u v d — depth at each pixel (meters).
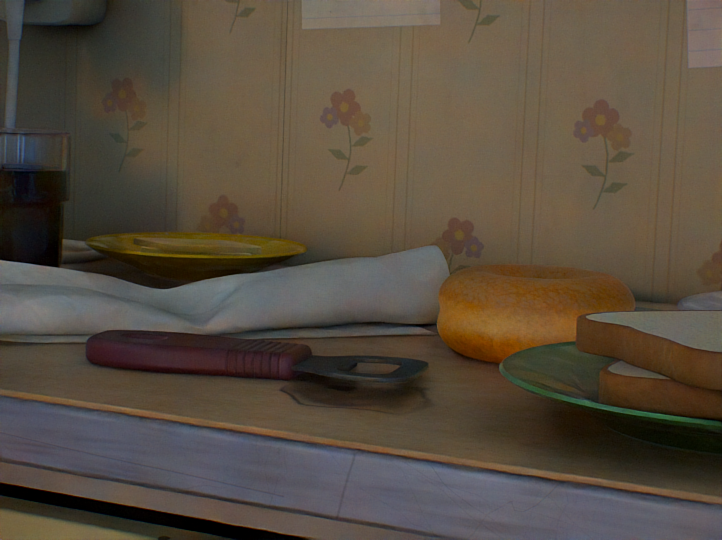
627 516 0.571
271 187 1.162
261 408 0.674
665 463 0.605
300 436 0.631
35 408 0.684
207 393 0.701
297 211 1.154
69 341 0.807
